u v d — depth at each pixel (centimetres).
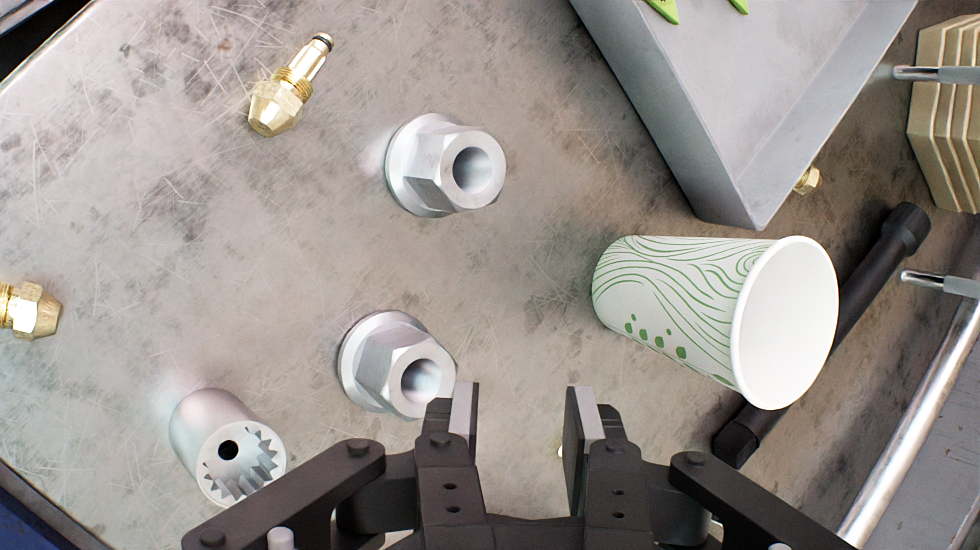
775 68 49.7
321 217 36.1
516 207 41.3
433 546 14.0
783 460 57.2
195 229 33.2
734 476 18.1
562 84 41.6
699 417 51.2
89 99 30.1
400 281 38.6
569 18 41.2
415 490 19.0
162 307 33.0
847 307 54.7
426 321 39.7
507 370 42.6
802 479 59.1
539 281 42.8
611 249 44.4
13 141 28.8
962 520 61.5
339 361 37.3
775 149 48.9
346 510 18.8
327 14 34.6
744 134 48.9
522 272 42.1
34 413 30.7
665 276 39.7
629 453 19.2
